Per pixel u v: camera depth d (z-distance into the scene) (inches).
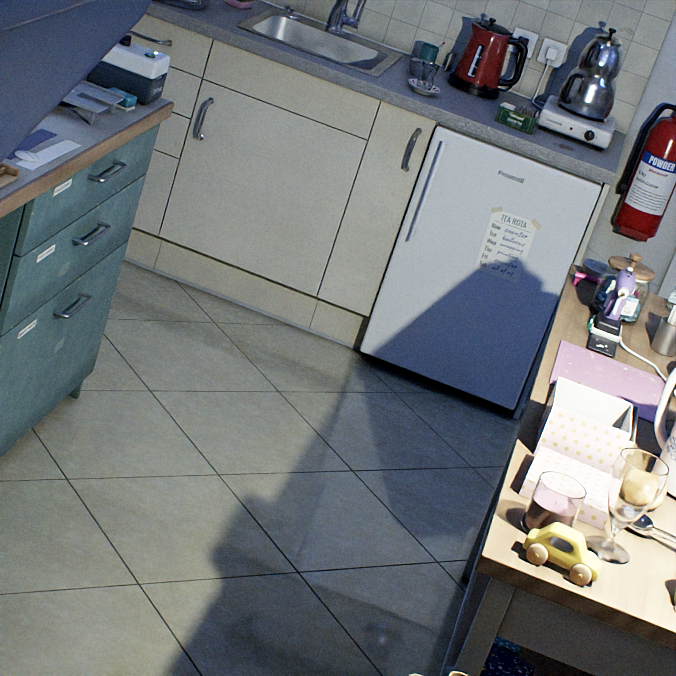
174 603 143.72
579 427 108.28
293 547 159.03
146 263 212.74
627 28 207.14
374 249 201.98
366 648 146.66
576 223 193.27
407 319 202.37
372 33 215.05
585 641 96.62
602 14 207.29
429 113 193.01
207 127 201.79
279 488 169.18
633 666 96.42
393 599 155.90
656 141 205.22
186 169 204.30
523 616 97.03
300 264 204.96
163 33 199.07
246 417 181.99
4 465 156.29
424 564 163.99
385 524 169.16
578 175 192.58
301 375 197.12
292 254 204.77
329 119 197.77
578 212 192.77
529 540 95.44
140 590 143.94
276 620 146.29
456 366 202.93
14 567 141.16
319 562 157.95
